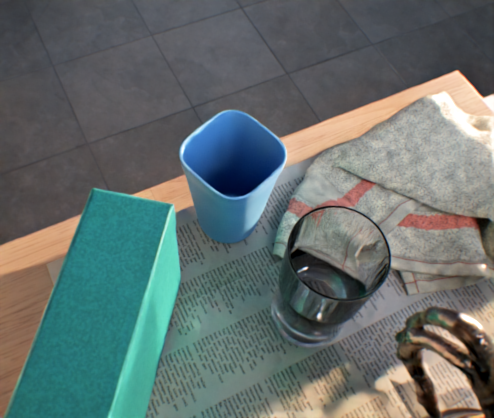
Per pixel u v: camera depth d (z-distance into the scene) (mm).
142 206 318
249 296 429
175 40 1800
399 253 445
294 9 1903
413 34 1876
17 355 398
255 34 1834
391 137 466
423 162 459
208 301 425
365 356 411
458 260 435
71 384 267
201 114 1657
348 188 473
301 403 392
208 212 400
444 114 464
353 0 1943
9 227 1440
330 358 409
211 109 1669
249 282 435
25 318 412
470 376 257
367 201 464
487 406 264
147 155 1574
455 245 440
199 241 450
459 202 442
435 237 449
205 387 394
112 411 264
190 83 1714
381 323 424
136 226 311
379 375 405
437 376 407
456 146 456
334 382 401
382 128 472
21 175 1519
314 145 505
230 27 1843
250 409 388
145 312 299
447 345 260
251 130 397
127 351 277
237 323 418
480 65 1822
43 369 270
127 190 1514
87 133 1600
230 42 1810
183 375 397
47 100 1651
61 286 291
